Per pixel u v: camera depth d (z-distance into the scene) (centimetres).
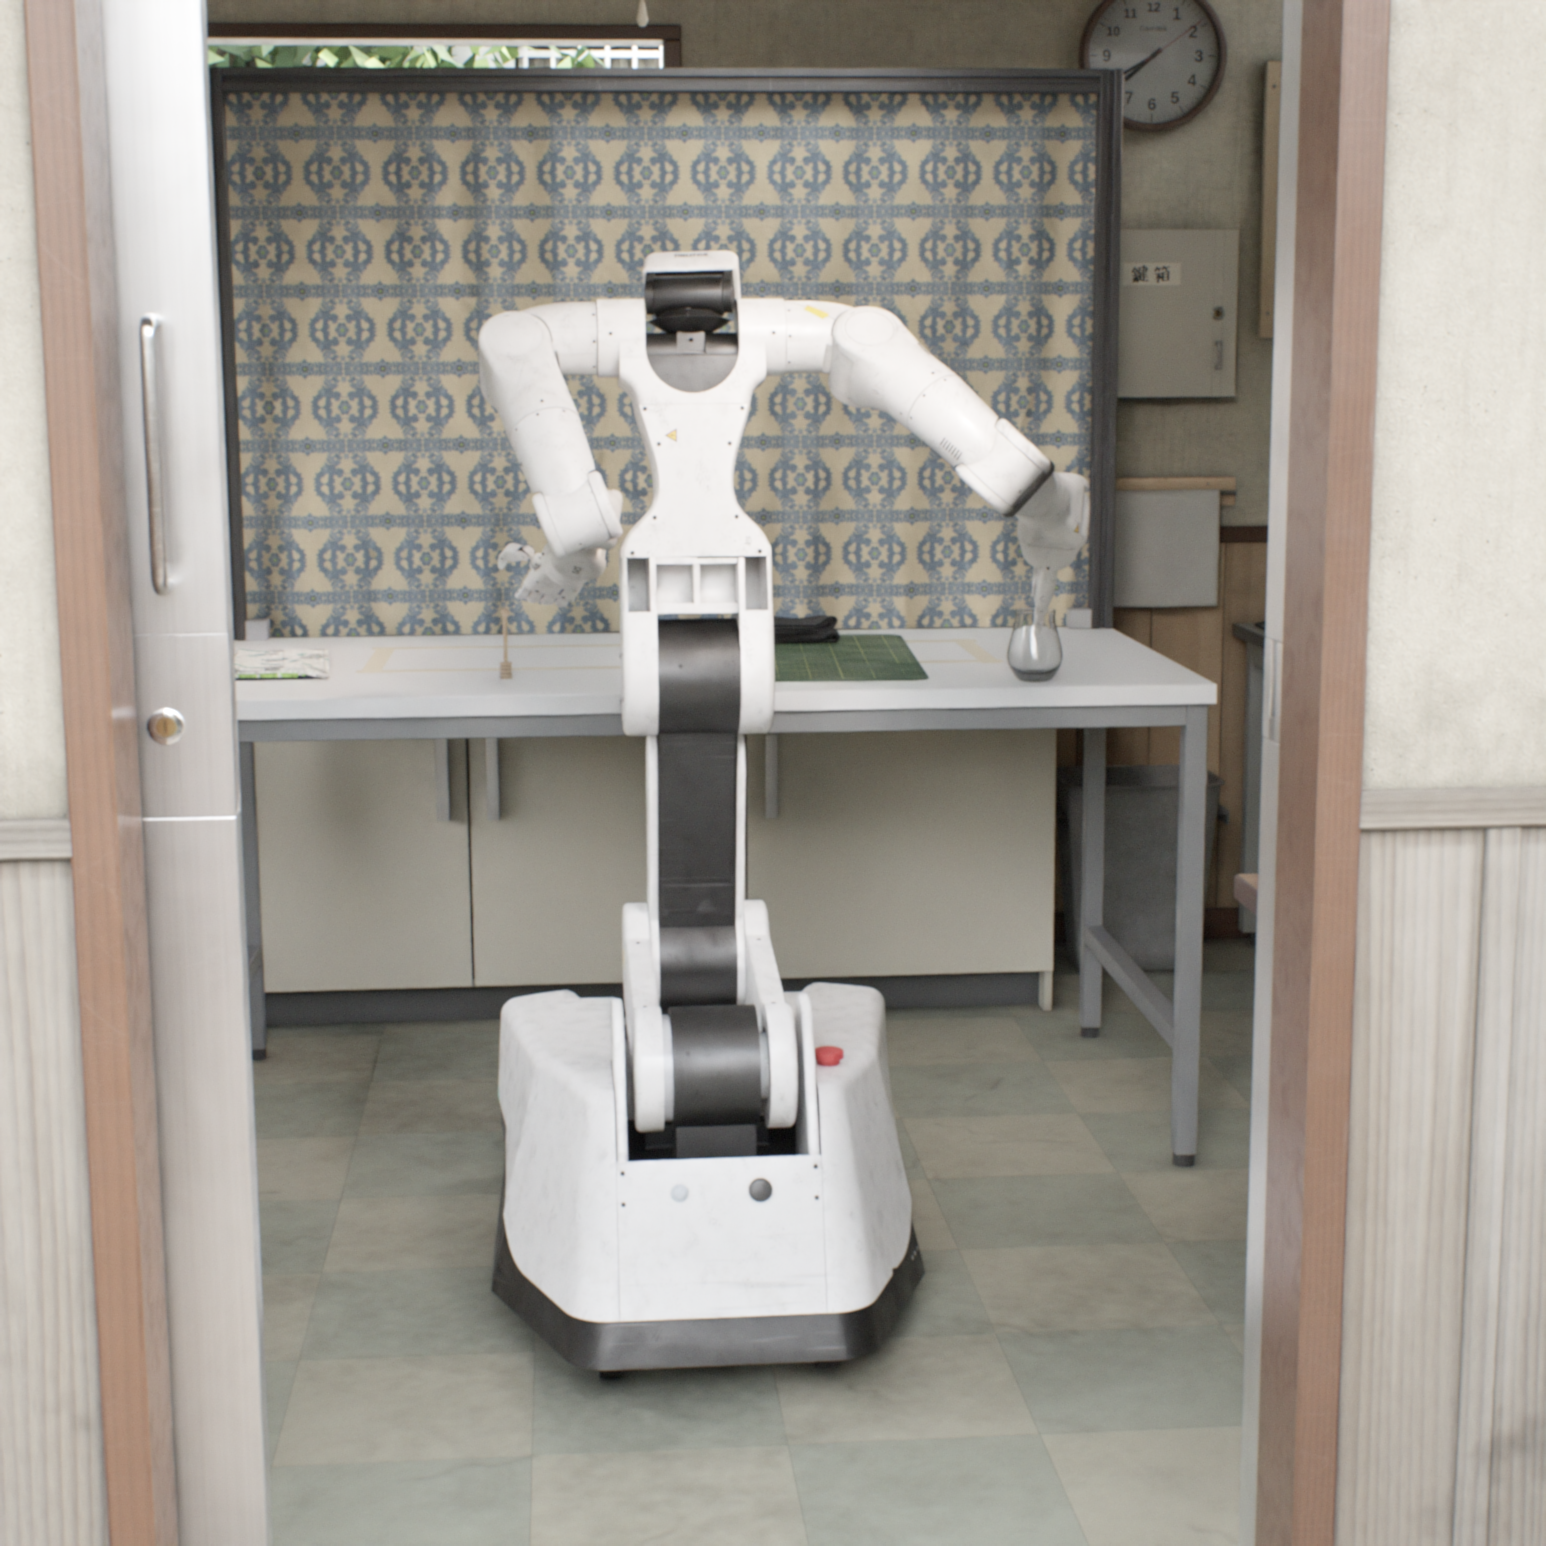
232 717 191.7
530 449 305.3
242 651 401.5
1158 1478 279.8
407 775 456.4
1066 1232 357.5
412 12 486.5
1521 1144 192.4
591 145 429.1
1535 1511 198.0
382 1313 329.0
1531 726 186.7
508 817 459.3
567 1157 304.8
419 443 435.3
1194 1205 368.4
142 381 180.5
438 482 437.5
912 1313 327.9
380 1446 289.1
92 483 173.6
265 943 459.6
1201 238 496.9
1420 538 183.5
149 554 186.4
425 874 459.9
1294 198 188.7
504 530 440.8
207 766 189.6
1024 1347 316.6
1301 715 188.9
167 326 183.7
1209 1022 467.7
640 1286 296.9
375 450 436.4
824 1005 340.0
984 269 438.8
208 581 187.2
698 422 318.6
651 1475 281.3
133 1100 182.3
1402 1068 190.5
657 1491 277.4
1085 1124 407.1
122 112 180.8
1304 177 185.4
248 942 442.7
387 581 440.6
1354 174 177.2
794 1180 300.3
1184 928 378.9
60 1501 187.4
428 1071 439.0
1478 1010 189.8
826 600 446.5
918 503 443.8
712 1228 298.7
